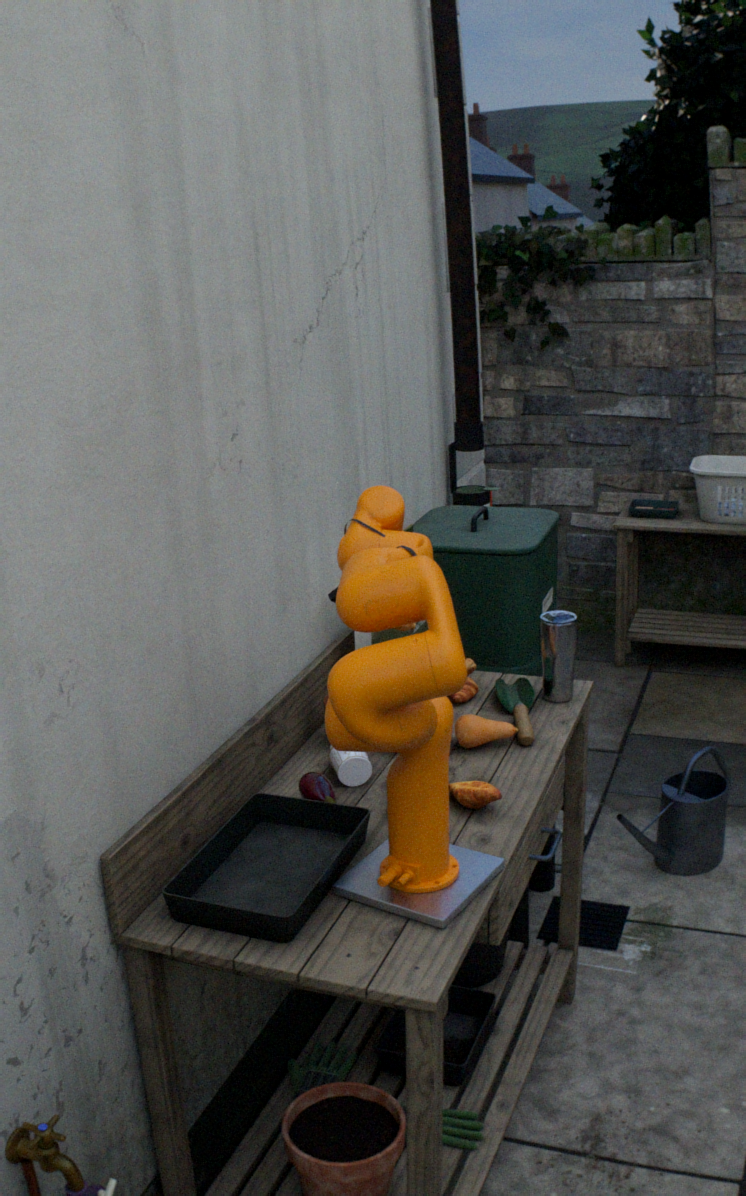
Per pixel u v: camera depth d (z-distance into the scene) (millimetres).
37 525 1544
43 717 1583
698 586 4888
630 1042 2566
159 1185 1960
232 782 2066
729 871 3197
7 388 1465
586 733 2516
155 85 1722
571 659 2385
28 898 1574
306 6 2203
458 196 2924
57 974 1647
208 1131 2125
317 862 1902
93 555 1669
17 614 1517
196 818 1951
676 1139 2245
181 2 1771
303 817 2015
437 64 2835
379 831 1987
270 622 2225
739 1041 2506
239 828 1987
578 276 4654
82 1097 1723
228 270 1979
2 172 1416
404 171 2773
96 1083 1758
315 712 2392
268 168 2094
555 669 2393
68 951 1670
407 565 1485
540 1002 2508
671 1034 2570
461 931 1678
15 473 1493
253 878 1873
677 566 4909
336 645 2476
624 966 2849
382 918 1734
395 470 2820
